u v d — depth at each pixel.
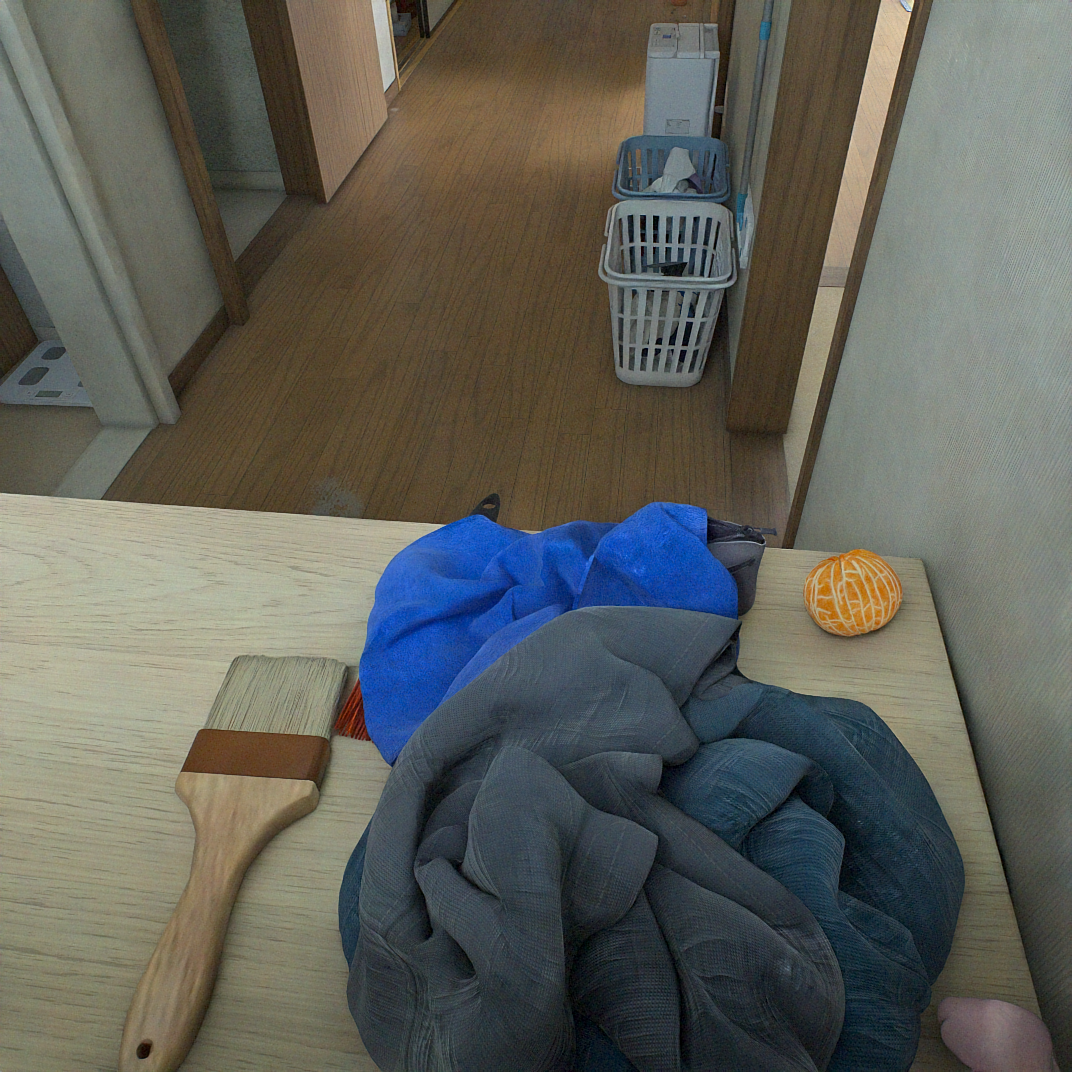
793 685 0.503
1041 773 0.414
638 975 0.308
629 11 4.599
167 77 1.937
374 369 2.213
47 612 0.557
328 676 0.499
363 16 3.139
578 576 0.505
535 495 1.852
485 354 2.251
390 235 2.759
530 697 0.389
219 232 2.209
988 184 0.533
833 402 0.925
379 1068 0.342
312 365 2.233
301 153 2.891
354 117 3.121
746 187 1.853
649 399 2.092
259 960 0.400
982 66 0.557
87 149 1.751
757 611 0.543
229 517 0.617
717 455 1.934
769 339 1.818
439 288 2.506
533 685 0.393
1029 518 0.446
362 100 3.191
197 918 0.399
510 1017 0.284
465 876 0.328
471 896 0.305
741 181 1.847
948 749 0.470
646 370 2.097
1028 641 0.437
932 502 0.593
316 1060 0.370
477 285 2.514
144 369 1.958
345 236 2.762
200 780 0.449
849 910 0.345
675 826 0.336
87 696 0.509
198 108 2.879
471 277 2.549
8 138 1.590
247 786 0.446
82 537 0.606
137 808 0.456
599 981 0.317
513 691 0.389
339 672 0.500
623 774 0.339
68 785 0.467
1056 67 0.451
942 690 0.498
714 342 2.267
